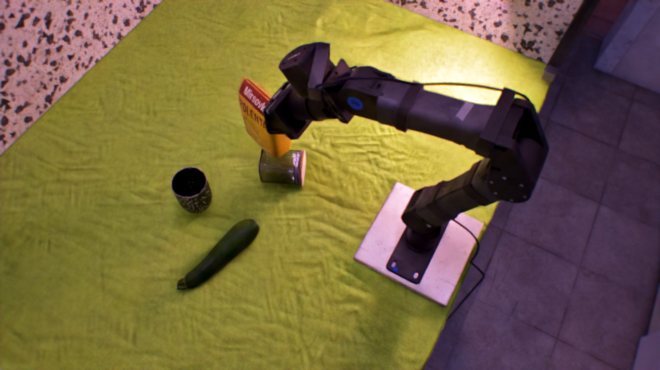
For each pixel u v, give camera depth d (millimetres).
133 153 1168
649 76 2227
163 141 1186
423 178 1143
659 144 2128
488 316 1762
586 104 2230
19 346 952
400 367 941
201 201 1031
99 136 1191
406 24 1383
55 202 1104
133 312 987
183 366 938
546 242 1902
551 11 1198
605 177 2045
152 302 997
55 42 1162
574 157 2091
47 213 1091
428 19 1393
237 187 1127
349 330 974
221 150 1175
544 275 1838
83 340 959
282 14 1397
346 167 1155
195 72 1291
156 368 936
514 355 1698
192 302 998
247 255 1048
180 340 961
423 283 1005
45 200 1106
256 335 968
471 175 778
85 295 1002
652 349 1516
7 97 1113
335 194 1120
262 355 949
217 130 1203
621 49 2192
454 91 1268
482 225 1069
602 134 2150
